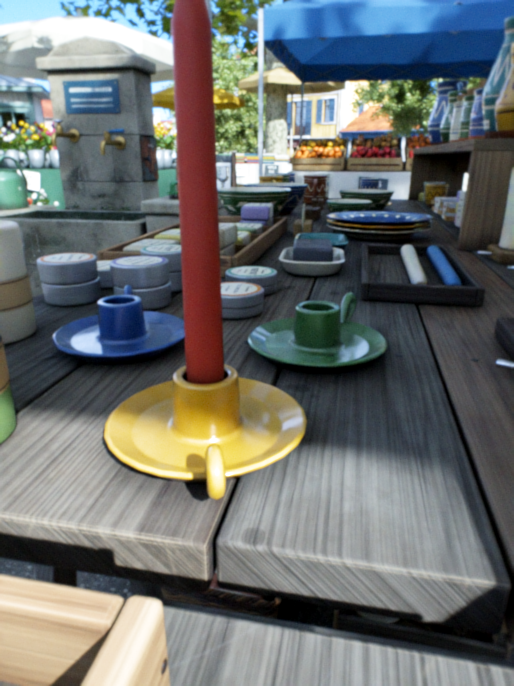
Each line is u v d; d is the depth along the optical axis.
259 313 0.506
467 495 0.238
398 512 0.227
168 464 0.248
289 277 0.669
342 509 0.229
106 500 0.235
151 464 0.241
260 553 0.207
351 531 0.215
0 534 0.230
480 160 0.805
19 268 0.425
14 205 2.890
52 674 0.103
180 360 0.397
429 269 0.685
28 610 0.098
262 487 0.244
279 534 0.214
